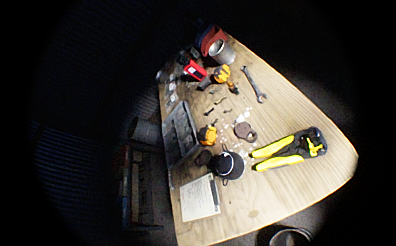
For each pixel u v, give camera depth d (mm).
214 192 536
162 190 2189
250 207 435
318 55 1186
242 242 1126
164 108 1133
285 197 375
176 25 1798
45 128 2096
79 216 1718
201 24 1034
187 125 822
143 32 1673
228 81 709
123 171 2130
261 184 438
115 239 1831
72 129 2337
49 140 2035
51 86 1879
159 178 2358
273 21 1714
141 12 1610
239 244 1136
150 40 1857
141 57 1973
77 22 1471
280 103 482
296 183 369
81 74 1916
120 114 2565
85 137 2539
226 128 618
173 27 1810
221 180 548
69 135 2341
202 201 570
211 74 833
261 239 1034
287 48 1454
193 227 559
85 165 2233
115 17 1572
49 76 1776
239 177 500
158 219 2019
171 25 1786
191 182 651
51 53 1599
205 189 581
